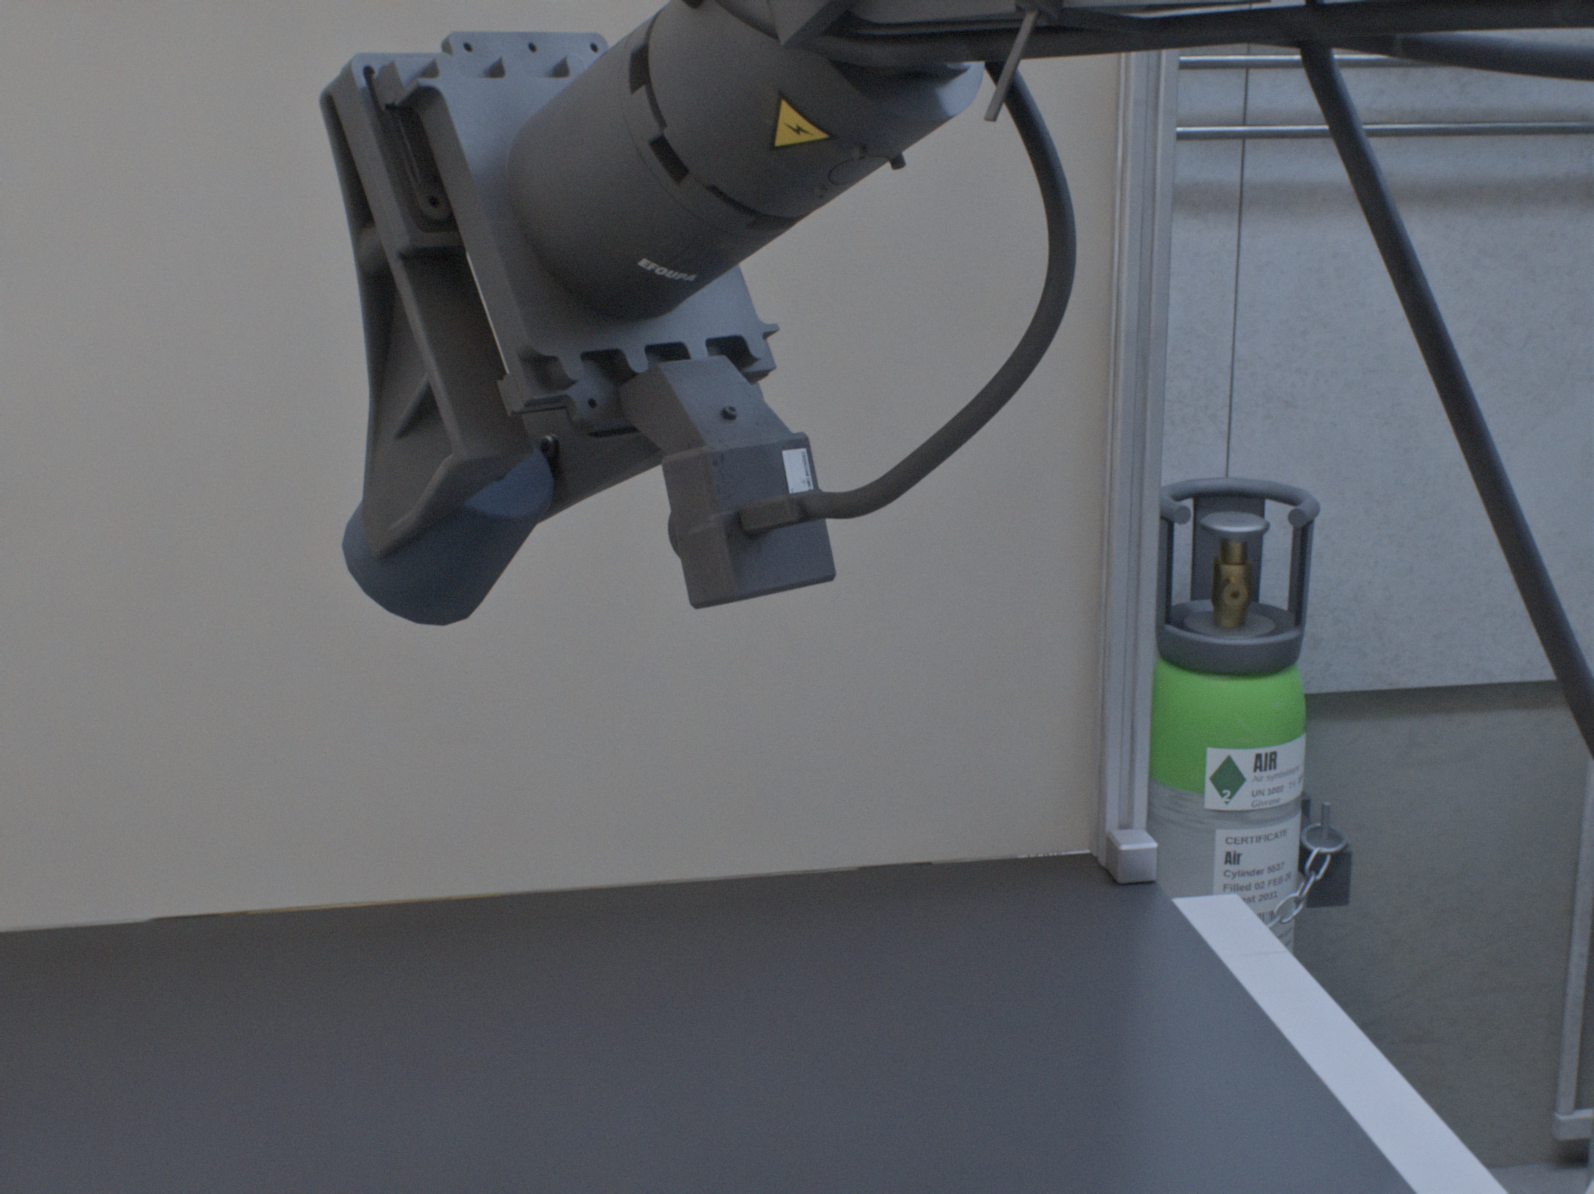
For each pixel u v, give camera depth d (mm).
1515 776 2357
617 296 573
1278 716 2092
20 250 927
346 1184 803
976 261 1001
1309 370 2194
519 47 599
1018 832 1073
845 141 518
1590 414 2256
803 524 574
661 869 1045
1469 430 455
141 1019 918
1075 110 992
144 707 983
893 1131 838
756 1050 896
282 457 967
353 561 648
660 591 1012
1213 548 2173
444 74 572
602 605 1009
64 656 971
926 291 1000
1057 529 1039
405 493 619
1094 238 1008
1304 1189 802
